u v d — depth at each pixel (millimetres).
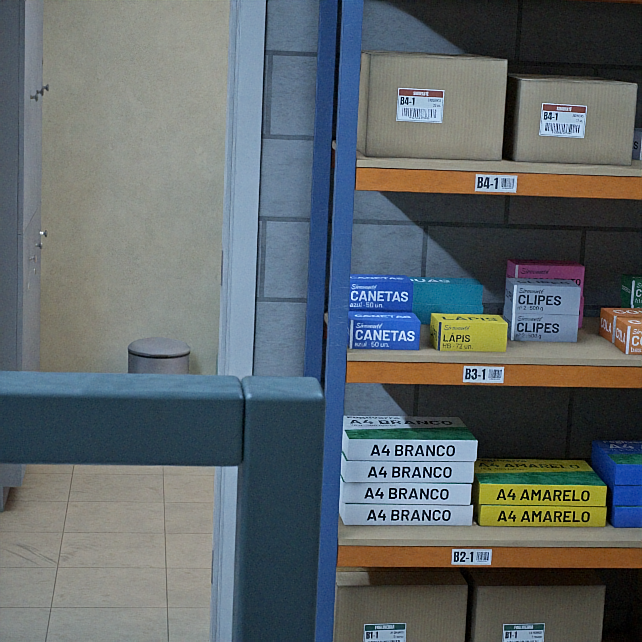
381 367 3478
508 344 3634
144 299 6498
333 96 3801
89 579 4795
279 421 1651
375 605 3704
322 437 1661
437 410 4045
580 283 3843
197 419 1641
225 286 3981
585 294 4026
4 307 5241
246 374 3967
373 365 3475
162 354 6243
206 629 4454
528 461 3852
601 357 3539
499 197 3954
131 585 4762
